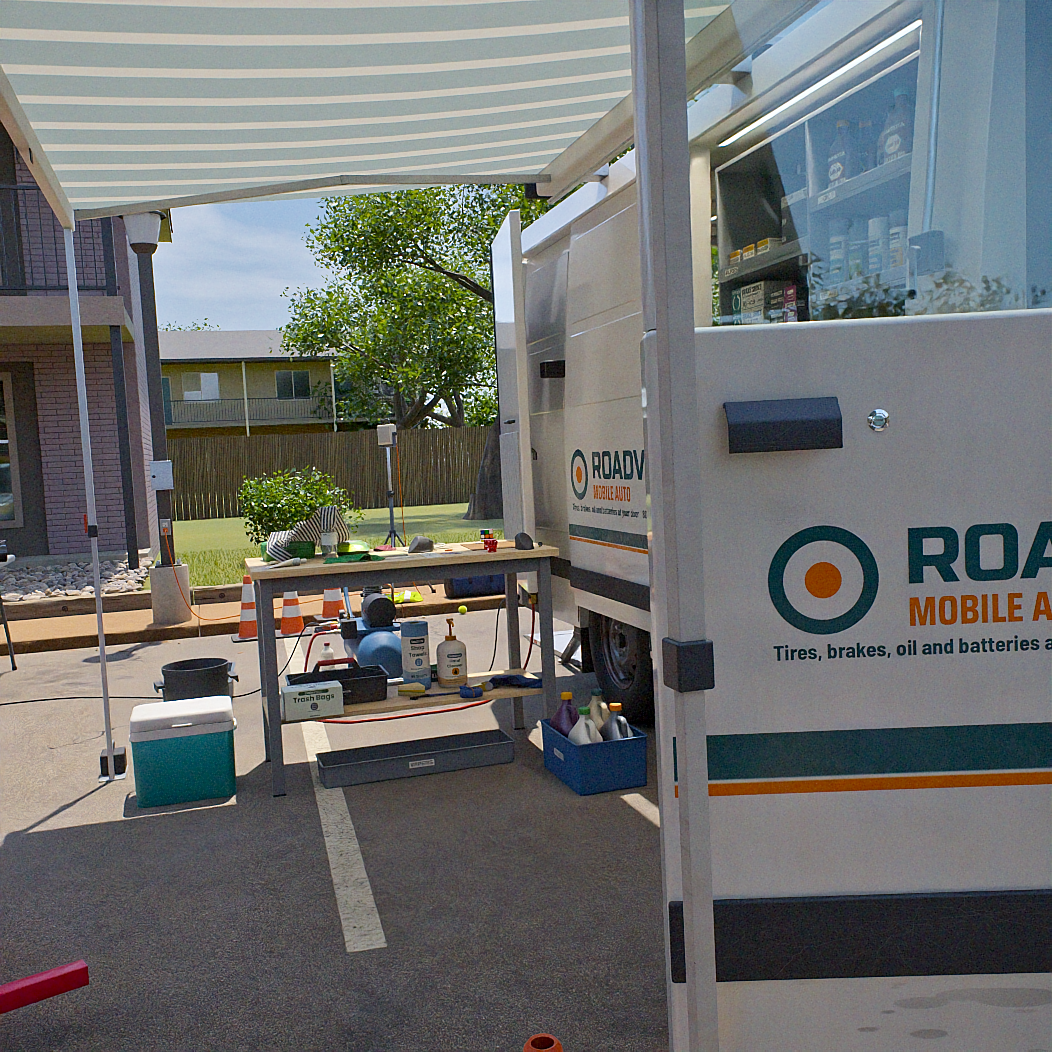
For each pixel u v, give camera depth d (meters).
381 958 2.683
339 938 2.807
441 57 3.003
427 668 4.440
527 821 3.612
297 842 3.526
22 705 5.850
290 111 3.290
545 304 5.495
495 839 3.460
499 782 4.052
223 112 3.230
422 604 8.364
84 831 3.748
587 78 3.462
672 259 1.124
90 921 3.000
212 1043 2.336
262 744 4.774
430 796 3.927
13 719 5.526
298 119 3.377
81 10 2.451
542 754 4.395
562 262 5.253
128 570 10.562
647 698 4.552
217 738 4.023
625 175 4.364
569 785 3.940
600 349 4.540
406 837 3.519
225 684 4.623
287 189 4.109
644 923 2.804
